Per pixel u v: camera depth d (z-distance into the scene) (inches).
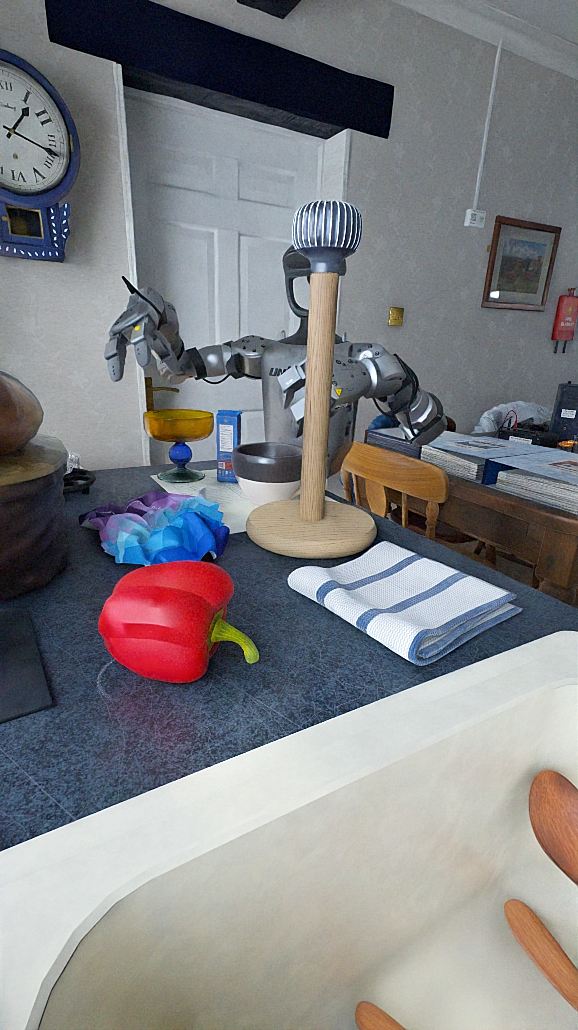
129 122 74.48
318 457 21.76
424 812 11.95
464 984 13.37
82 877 8.28
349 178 85.68
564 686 13.49
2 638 14.79
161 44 67.12
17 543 16.59
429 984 13.20
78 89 64.92
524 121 99.27
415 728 11.62
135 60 66.36
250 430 99.69
